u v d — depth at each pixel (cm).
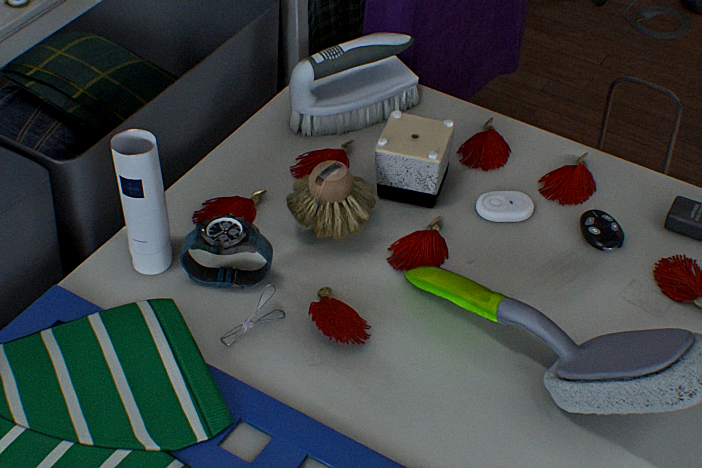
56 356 101.4
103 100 135.6
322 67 121.9
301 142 126.0
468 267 111.7
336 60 122.4
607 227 114.1
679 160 241.2
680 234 115.5
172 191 119.6
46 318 105.4
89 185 115.8
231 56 129.9
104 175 117.4
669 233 115.6
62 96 136.7
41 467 92.6
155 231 106.8
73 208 116.7
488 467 94.3
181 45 149.4
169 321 104.4
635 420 98.1
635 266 112.0
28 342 102.7
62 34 145.3
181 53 150.3
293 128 126.9
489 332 105.4
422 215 117.3
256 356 103.0
